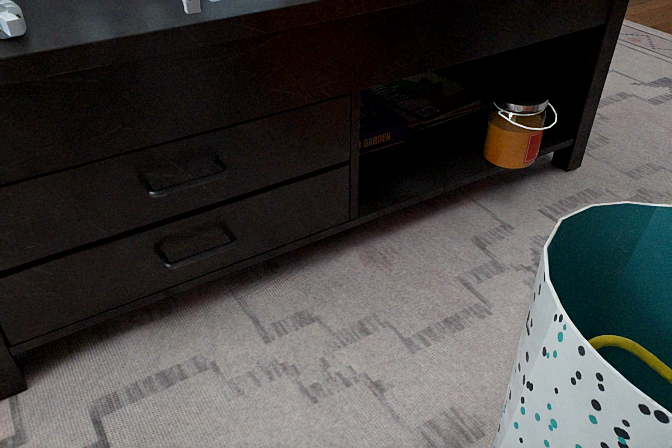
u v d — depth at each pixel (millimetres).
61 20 687
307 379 854
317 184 931
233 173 837
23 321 785
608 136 1415
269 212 909
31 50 614
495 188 1242
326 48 811
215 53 731
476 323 940
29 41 634
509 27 975
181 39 682
